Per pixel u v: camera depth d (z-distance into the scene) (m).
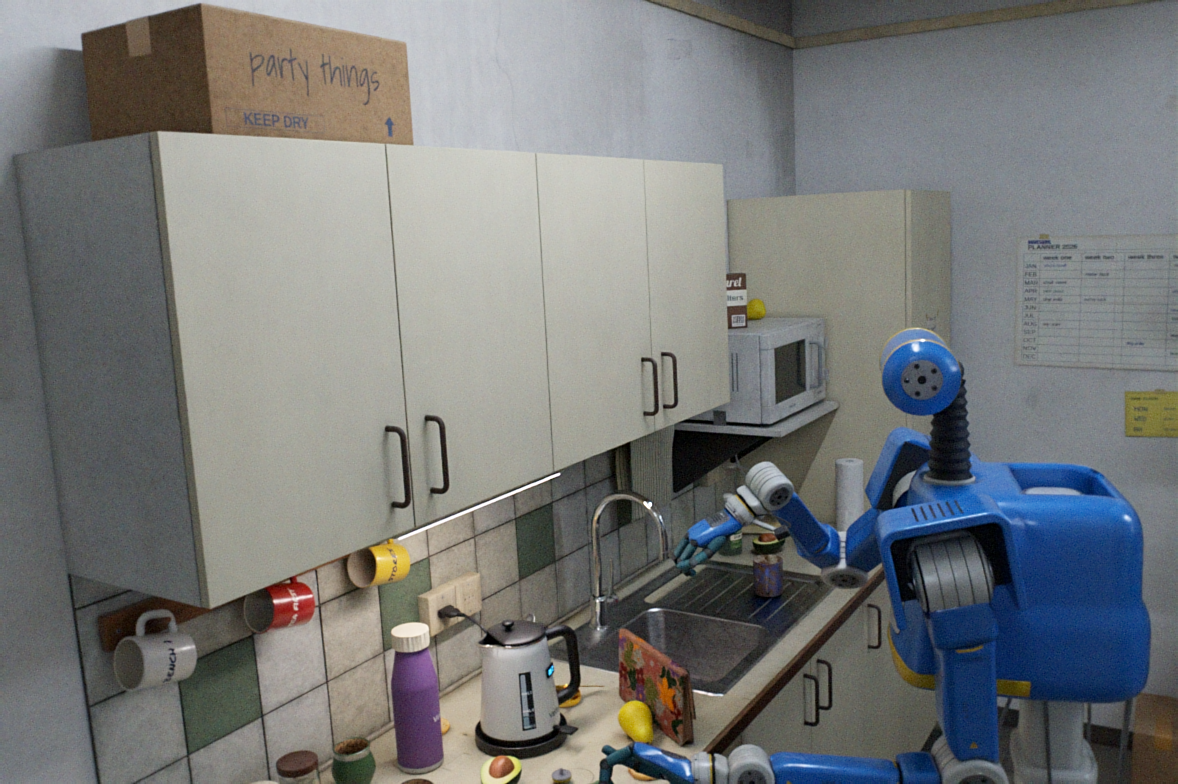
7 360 1.379
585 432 2.030
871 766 1.493
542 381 1.897
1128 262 3.258
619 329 2.126
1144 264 3.234
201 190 1.255
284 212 1.367
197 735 1.654
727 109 3.283
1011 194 3.416
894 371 1.505
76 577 1.466
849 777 1.480
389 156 1.532
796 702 2.345
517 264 1.816
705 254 2.454
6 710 1.394
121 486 1.353
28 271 1.394
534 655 1.908
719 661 2.530
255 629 1.690
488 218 1.741
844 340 3.166
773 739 2.232
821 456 3.267
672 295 2.319
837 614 2.515
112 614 1.500
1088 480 1.645
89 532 1.413
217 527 1.296
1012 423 3.531
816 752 2.478
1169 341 3.229
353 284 1.481
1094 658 1.444
